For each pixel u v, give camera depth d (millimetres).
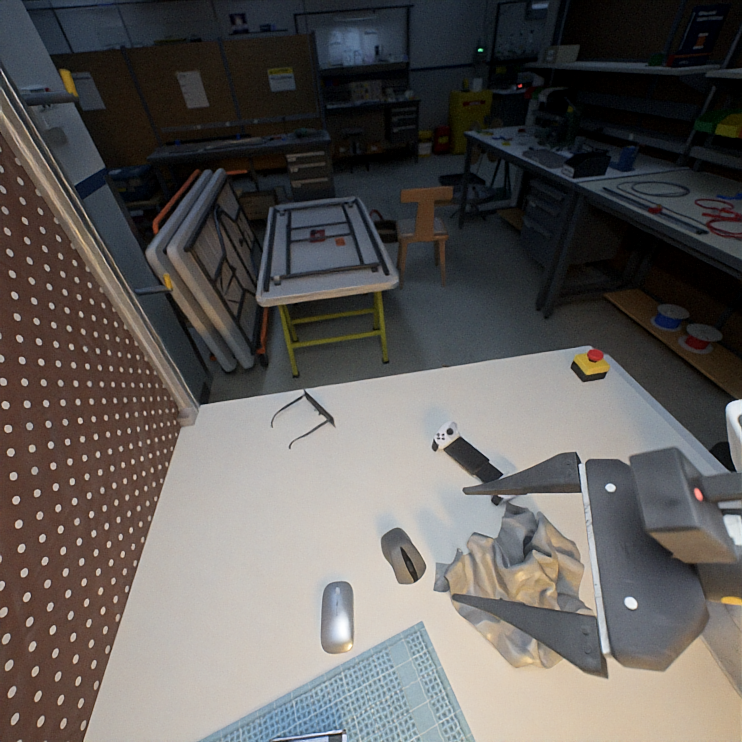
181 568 725
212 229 2042
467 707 548
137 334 835
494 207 4355
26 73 1132
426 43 5701
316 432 963
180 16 5067
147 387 867
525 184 3709
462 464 834
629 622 203
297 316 2825
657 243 2310
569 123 2597
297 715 552
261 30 5184
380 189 5197
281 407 1039
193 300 1779
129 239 1583
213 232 2050
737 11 1809
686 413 1891
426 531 749
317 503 811
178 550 752
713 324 2160
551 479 286
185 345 1988
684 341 2071
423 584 676
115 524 687
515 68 6047
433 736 526
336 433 956
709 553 168
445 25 5596
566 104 3075
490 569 660
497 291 2915
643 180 1985
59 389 602
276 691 576
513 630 597
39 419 555
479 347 2402
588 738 516
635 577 213
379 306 2178
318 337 2600
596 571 234
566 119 2588
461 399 1018
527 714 538
